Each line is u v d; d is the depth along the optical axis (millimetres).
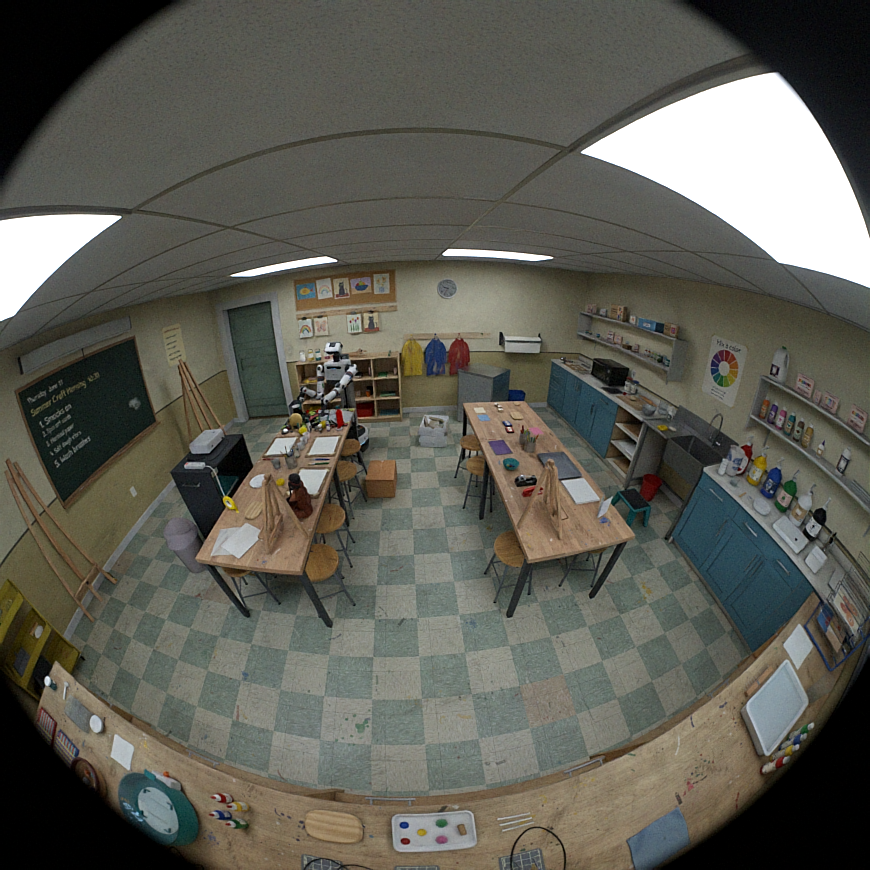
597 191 708
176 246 921
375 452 3898
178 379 3250
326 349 3246
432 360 4616
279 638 1603
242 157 419
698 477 1860
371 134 455
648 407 2744
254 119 291
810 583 571
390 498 3069
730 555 1389
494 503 2960
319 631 1705
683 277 2068
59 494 1195
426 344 4541
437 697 1317
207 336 3904
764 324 1325
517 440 2618
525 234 1709
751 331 1489
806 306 820
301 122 352
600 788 340
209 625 1556
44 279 349
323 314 4178
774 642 473
